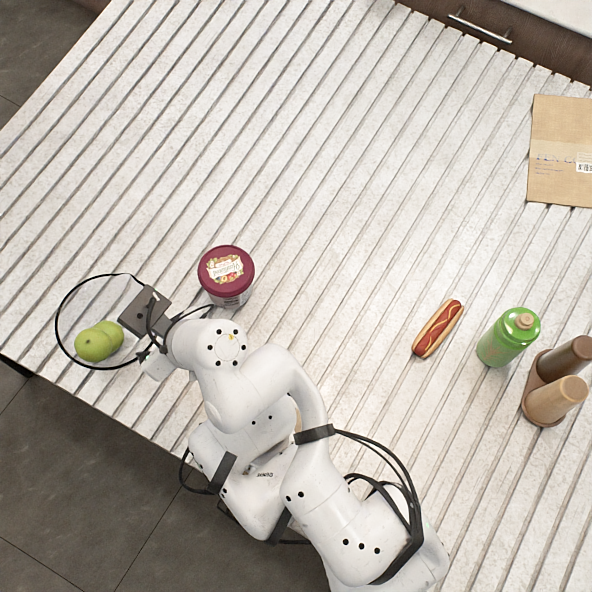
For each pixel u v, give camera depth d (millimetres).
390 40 1734
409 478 962
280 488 959
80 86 1677
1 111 2629
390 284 1514
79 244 1538
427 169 1613
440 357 1471
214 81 1689
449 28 1747
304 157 1621
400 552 937
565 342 1473
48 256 1537
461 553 1330
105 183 1595
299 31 1741
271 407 1087
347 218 1582
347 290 1508
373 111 1666
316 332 1474
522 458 1391
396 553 934
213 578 2087
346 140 1638
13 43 2730
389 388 1434
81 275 1513
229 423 926
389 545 929
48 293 1498
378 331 1489
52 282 1511
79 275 1513
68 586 2079
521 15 1734
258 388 937
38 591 2075
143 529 2131
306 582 2085
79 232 1548
